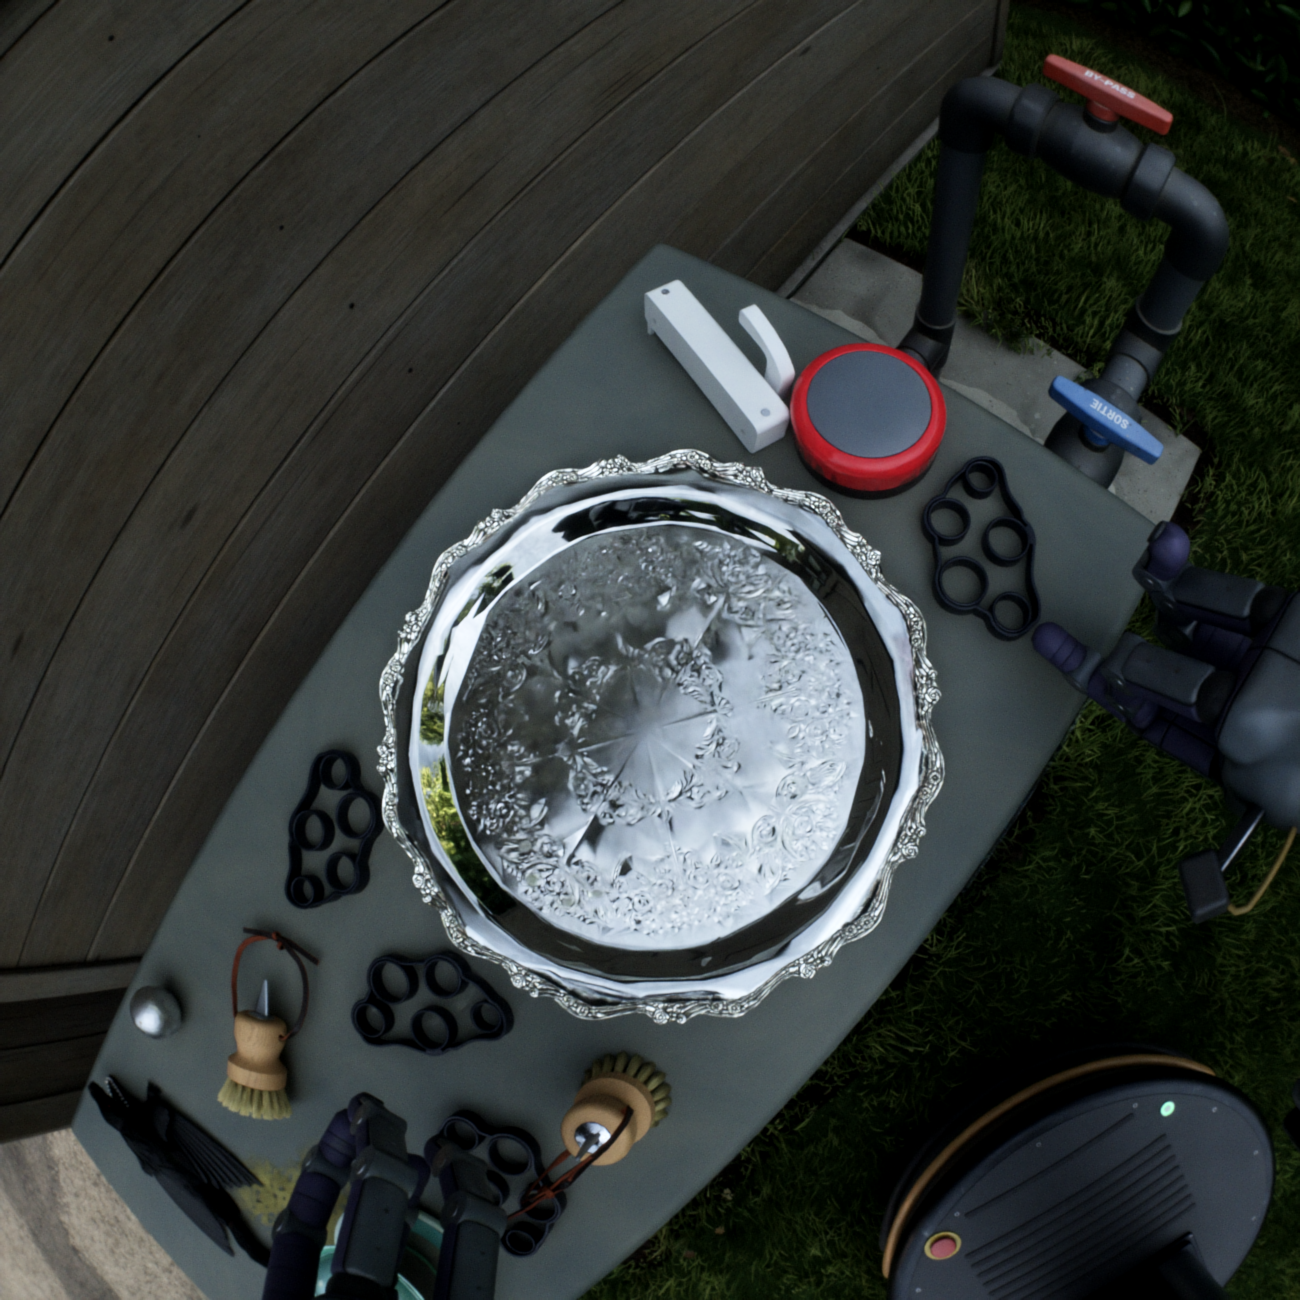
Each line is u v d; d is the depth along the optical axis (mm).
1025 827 1039
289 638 796
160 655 635
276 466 641
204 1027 437
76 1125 440
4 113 222
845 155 1134
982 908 1031
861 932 368
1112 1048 854
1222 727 232
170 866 801
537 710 441
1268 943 912
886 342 1232
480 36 489
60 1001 799
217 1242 394
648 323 472
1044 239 1210
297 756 465
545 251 759
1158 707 327
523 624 454
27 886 582
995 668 400
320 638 845
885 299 1251
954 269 812
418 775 432
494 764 439
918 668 391
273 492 657
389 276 612
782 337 466
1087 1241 659
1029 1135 720
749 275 1158
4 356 339
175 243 411
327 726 465
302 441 652
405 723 438
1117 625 392
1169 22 1256
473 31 479
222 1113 421
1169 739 313
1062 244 1181
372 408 704
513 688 447
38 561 455
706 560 442
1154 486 1095
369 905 435
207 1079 428
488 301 742
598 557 454
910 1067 996
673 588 442
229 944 447
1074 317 1194
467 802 437
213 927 451
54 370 384
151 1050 441
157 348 456
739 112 838
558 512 450
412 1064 408
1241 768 238
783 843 401
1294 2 835
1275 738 214
